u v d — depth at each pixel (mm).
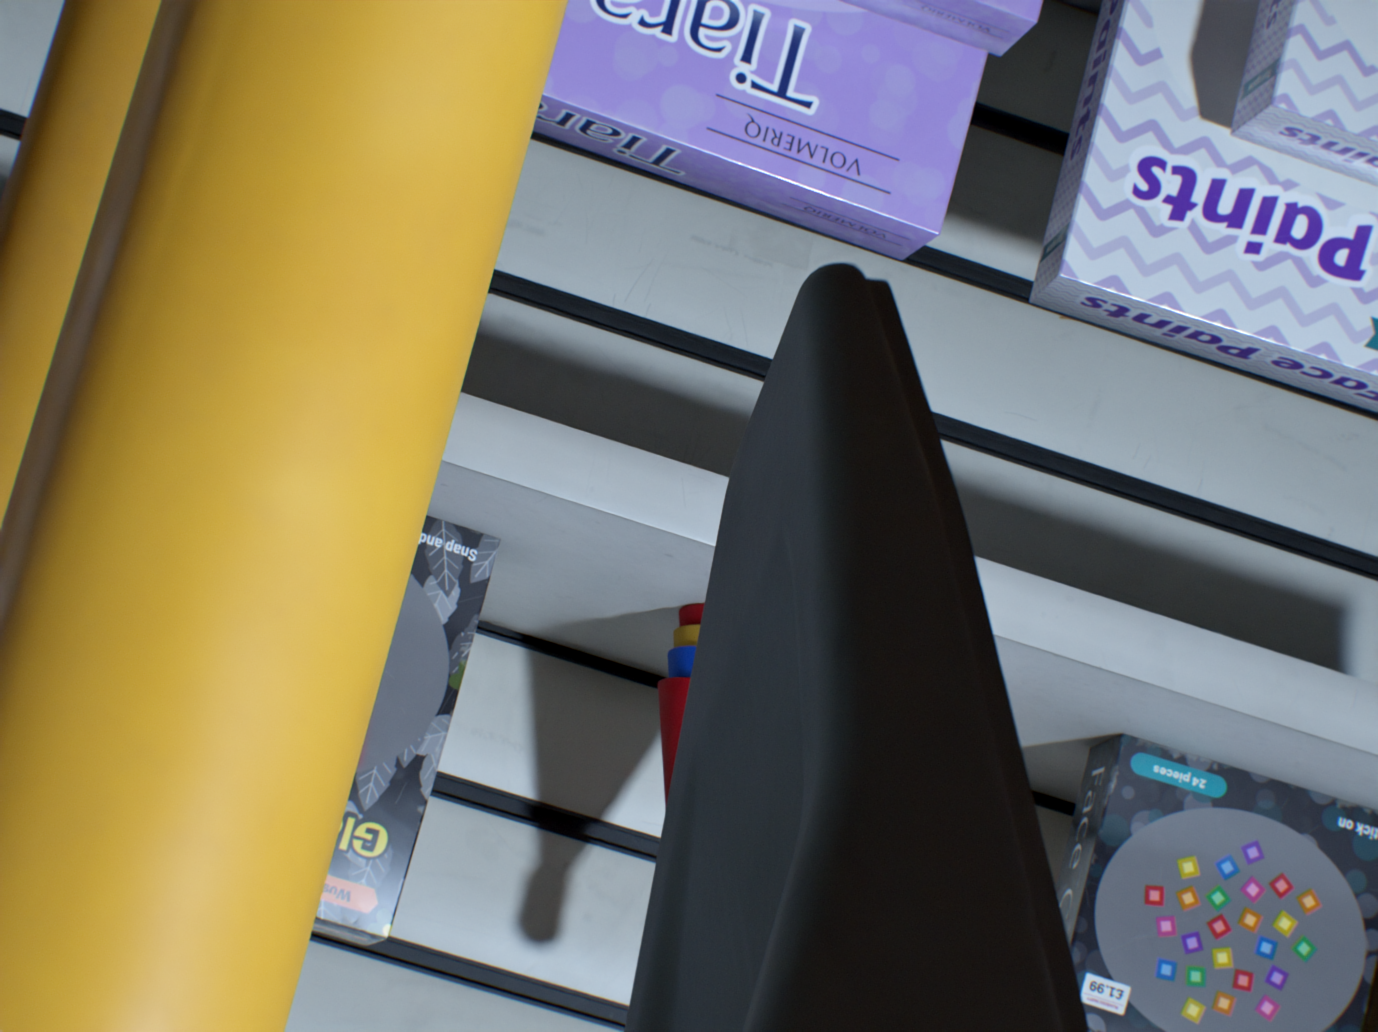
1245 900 2084
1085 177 2029
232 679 712
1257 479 2382
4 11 2249
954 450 2338
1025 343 2362
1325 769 2047
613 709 2259
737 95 1984
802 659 132
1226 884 2084
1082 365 2368
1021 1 1932
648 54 1974
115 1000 695
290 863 720
